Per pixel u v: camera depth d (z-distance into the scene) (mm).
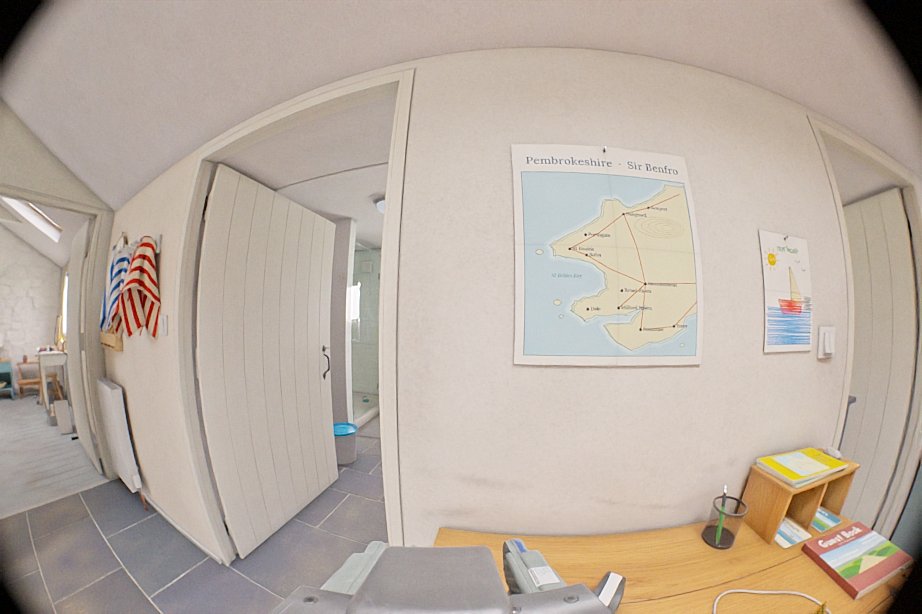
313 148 915
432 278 556
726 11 243
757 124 380
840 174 424
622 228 475
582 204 491
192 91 549
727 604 190
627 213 472
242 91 603
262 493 1069
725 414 425
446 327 550
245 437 1029
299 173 1095
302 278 1473
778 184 378
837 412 324
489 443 532
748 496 367
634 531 461
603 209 482
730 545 302
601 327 486
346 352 2602
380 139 908
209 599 554
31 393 1229
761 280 405
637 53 449
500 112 526
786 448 373
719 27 289
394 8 437
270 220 1182
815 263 356
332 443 1741
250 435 1061
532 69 508
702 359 443
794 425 370
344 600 55
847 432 527
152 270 761
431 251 556
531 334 512
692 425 444
